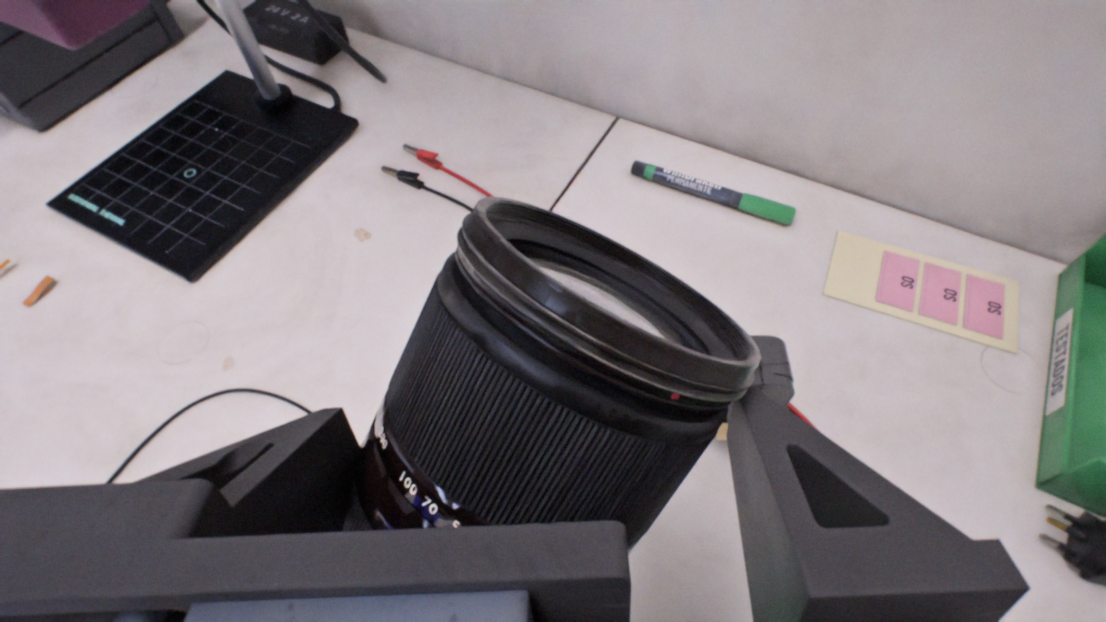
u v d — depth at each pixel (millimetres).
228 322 418
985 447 360
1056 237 425
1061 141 376
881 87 405
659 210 469
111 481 356
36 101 515
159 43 586
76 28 342
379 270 441
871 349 398
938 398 378
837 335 404
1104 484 315
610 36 476
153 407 384
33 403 387
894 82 398
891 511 97
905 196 457
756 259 441
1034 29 340
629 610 72
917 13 361
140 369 399
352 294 430
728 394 105
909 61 384
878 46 386
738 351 127
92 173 487
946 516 338
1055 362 380
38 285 433
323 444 116
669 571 325
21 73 498
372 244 455
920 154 427
